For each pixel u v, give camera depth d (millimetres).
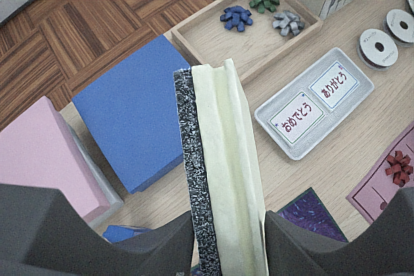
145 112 446
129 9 1429
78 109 452
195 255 448
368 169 473
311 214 456
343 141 487
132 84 459
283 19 522
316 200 462
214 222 130
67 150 372
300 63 526
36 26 1442
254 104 508
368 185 464
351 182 469
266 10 553
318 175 474
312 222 453
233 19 526
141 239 87
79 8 1453
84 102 455
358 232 447
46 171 366
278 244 106
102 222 465
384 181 465
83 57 1366
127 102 451
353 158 479
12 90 1342
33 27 1441
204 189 132
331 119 493
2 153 374
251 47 532
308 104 495
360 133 489
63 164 367
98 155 494
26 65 1376
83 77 1337
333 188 467
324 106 499
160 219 464
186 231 119
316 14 515
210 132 135
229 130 139
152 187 478
